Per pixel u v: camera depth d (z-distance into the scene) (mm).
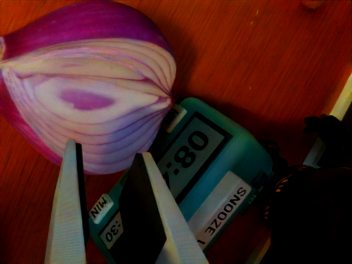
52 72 130
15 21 151
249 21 234
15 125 127
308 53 285
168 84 165
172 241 81
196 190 184
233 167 188
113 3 137
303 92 303
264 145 293
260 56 254
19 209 192
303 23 266
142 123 161
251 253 369
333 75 319
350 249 193
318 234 206
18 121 124
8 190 183
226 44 231
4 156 174
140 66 142
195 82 230
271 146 298
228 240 332
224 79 243
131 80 151
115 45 126
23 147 179
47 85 129
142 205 95
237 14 225
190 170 189
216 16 217
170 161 198
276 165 284
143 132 162
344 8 288
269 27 247
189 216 185
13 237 196
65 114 134
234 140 186
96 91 145
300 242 214
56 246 66
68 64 128
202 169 185
